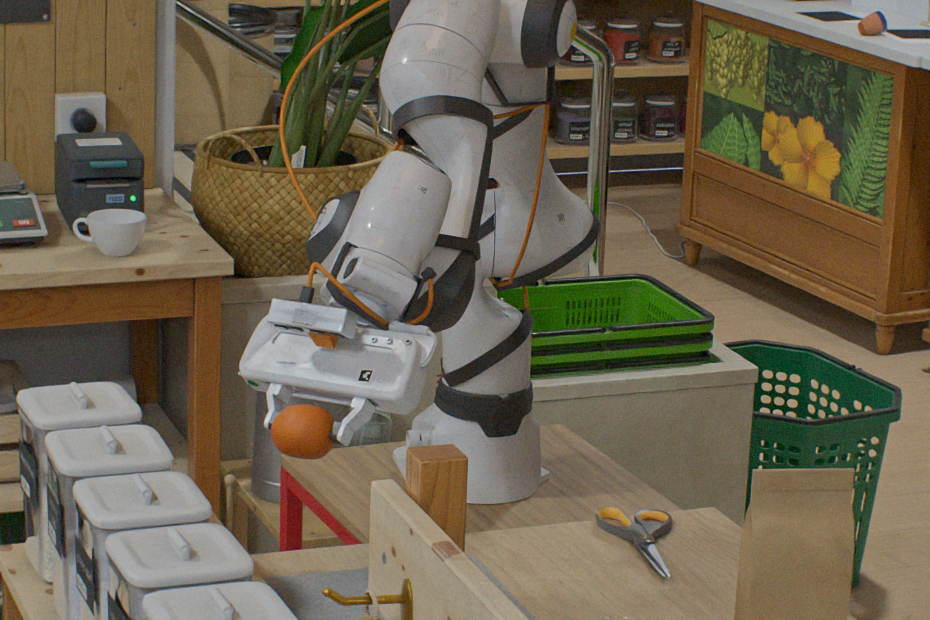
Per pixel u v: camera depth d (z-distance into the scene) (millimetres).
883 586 4959
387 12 4184
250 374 2483
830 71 6565
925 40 6370
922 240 6447
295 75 2739
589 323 4827
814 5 6838
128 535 2180
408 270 2482
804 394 5186
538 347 4466
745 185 6958
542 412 4424
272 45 6597
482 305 3046
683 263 7301
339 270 2464
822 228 6672
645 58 8123
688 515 2868
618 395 4470
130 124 4317
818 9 6773
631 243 7500
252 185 4234
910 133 6315
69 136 4141
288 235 4250
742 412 4575
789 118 6756
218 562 2137
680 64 8047
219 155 4500
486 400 3068
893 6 6817
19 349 4375
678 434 4538
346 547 2732
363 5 4176
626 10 8228
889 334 6472
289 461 3217
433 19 2685
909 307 6477
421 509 1666
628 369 4523
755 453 4792
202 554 2152
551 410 4429
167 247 3991
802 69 6677
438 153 2691
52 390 2562
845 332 6682
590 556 2735
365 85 4358
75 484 2302
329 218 2554
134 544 2167
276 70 4675
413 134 2701
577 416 4452
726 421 4568
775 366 5202
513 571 2685
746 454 4604
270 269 4311
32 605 2474
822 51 6575
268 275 4324
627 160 8421
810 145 6682
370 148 4506
